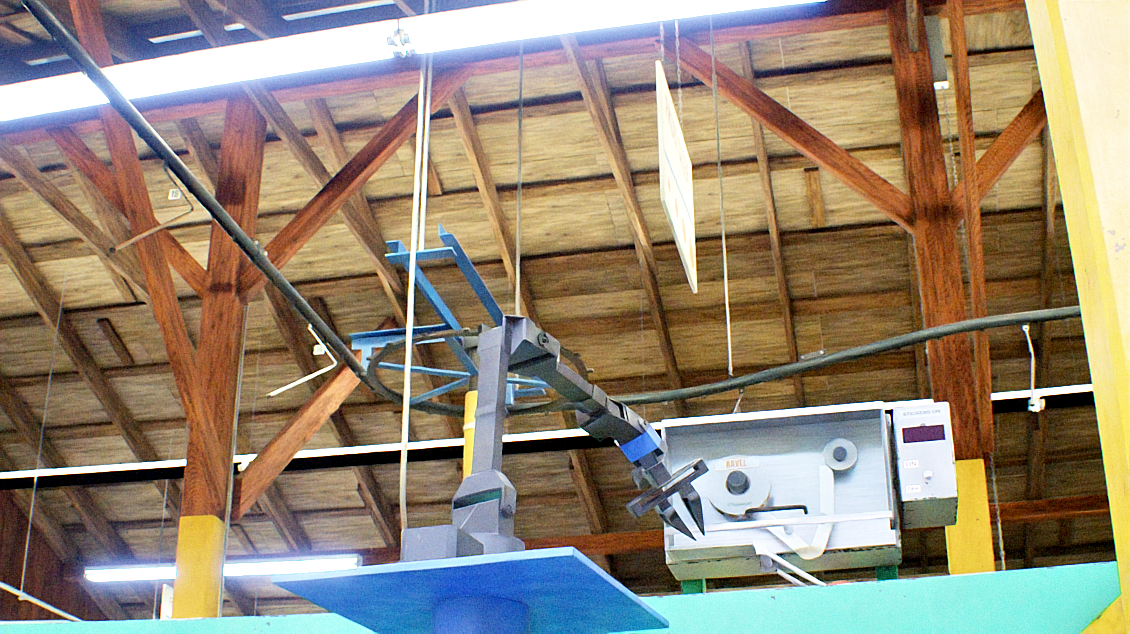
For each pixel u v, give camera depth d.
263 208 9.622
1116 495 1.574
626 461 11.335
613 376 10.610
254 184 8.048
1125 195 1.589
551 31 5.101
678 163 4.501
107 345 10.771
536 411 5.974
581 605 2.062
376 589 1.985
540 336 2.285
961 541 6.270
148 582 13.089
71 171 9.170
